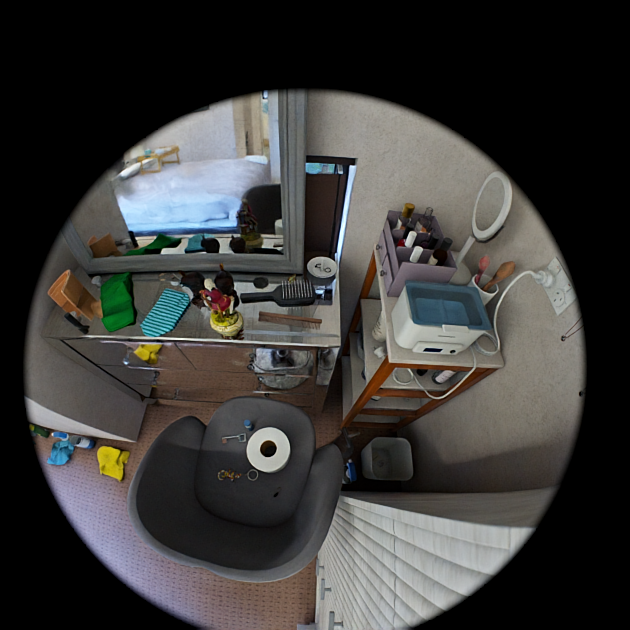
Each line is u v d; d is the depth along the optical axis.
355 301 1.103
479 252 0.723
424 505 0.273
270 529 0.625
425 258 0.653
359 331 1.146
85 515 1.126
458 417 0.821
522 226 0.528
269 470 0.594
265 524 0.631
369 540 0.363
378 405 1.073
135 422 1.321
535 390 0.510
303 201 0.600
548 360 0.476
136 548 1.083
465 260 0.801
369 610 0.317
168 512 0.546
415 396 0.854
